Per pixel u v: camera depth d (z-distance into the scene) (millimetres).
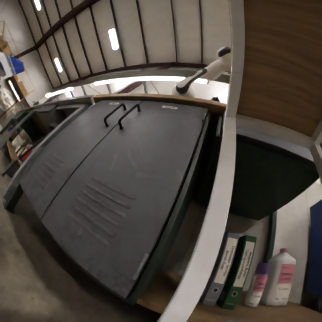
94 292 299
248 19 130
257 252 655
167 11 3337
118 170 359
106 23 4193
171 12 3335
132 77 1875
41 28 3789
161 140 416
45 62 6785
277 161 367
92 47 5619
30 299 88
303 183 345
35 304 86
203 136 439
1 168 606
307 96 175
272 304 178
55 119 1025
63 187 342
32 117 1800
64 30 4365
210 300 252
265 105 286
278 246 621
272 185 460
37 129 2062
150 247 226
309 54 96
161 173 336
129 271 197
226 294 255
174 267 716
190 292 118
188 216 942
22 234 301
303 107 205
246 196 612
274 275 274
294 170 341
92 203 301
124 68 6338
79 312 151
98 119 574
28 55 5026
